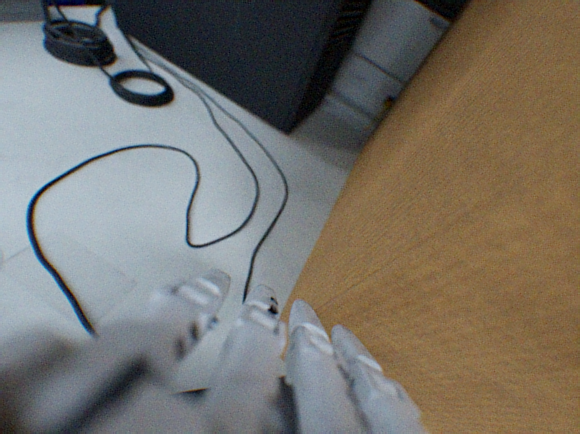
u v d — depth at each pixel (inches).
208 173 12.59
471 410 4.87
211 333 8.24
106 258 8.49
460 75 6.20
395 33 20.41
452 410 5.23
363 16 20.83
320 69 15.07
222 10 13.89
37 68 12.77
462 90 5.35
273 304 3.28
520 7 5.09
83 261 8.18
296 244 11.83
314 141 18.37
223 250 10.26
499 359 3.58
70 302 7.30
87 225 8.92
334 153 18.35
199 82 17.62
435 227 3.10
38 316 6.95
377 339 4.74
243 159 14.04
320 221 13.39
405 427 2.04
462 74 6.09
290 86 14.90
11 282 7.19
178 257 9.40
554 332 2.87
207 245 10.01
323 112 22.05
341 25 14.57
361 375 2.70
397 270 3.36
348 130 21.63
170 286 2.29
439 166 4.09
